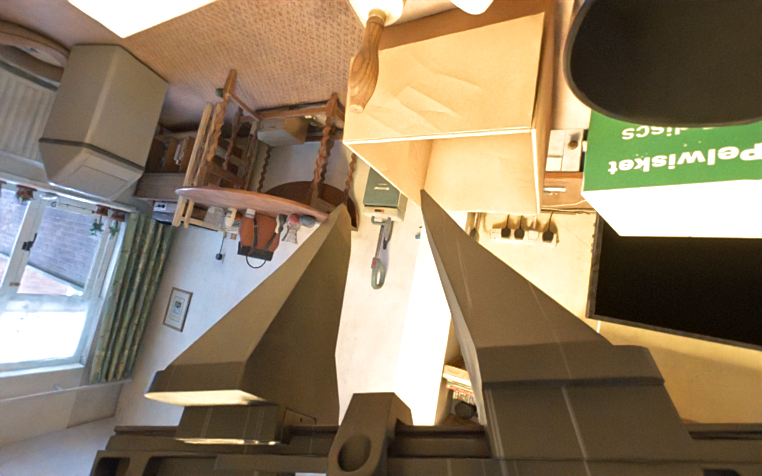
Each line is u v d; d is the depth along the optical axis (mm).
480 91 290
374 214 1700
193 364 72
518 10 300
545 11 287
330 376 108
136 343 2742
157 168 2870
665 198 265
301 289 91
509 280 69
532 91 268
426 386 1328
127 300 2692
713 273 950
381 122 343
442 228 94
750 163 216
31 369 2379
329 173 2260
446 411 1488
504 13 306
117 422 2756
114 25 472
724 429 61
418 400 1331
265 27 1406
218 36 1525
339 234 118
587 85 198
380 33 283
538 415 54
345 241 124
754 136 218
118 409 2826
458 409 1417
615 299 978
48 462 2152
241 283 2440
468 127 295
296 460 67
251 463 69
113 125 1767
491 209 533
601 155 285
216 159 2514
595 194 284
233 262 2529
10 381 2231
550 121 471
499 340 57
